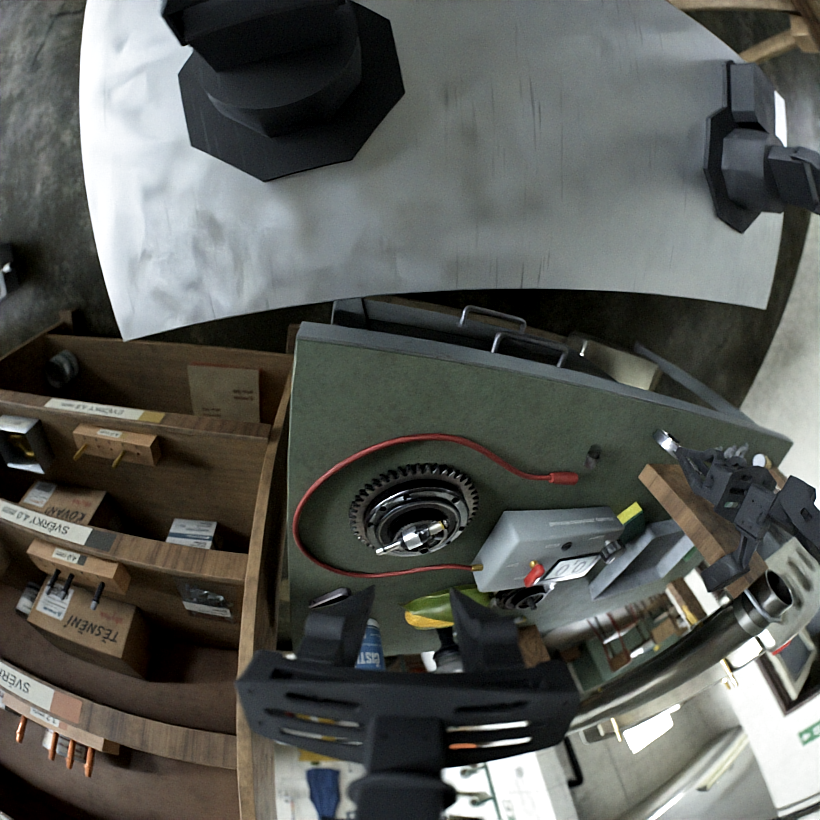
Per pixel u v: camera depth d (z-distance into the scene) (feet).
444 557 1.402
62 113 1.391
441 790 0.210
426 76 0.692
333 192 0.874
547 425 1.069
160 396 2.925
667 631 6.851
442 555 1.390
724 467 0.715
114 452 1.604
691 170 0.872
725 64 0.488
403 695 0.326
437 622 1.424
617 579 2.057
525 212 0.975
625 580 2.062
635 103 0.727
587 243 1.053
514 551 1.153
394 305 1.878
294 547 1.219
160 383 2.853
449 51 0.643
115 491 1.894
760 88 0.431
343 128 0.745
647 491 1.460
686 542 1.971
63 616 1.091
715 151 0.782
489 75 0.697
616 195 0.950
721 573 0.707
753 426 1.550
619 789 7.317
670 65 0.591
